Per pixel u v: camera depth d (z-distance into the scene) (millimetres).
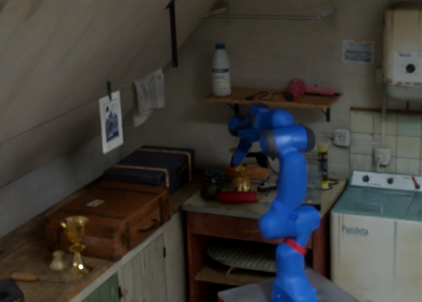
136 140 4648
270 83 4246
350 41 4025
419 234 3662
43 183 4027
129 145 4675
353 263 3824
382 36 3960
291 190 3234
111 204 3648
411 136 4036
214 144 4467
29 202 3933
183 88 4444
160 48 4053
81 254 3503
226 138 4430
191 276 4120
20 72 2783
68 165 4218
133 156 4300
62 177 4176
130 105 4507
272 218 3282
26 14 2449
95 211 3576
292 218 3288
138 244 3597
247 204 3949
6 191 3763
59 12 2643
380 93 4041
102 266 3407
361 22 3980
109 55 3455
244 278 4092
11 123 3126
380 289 3808
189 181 4347
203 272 4175
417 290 3740
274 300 3424
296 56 4152
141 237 3614
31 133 3435
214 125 4435
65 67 3119
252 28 4200
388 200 3871
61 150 4064
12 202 3810
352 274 3841
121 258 3466
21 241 3688
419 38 3631
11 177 3719
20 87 2897
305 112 4217
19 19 2437
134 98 3349
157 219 3738
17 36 2524
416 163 4063
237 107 4350
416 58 3657
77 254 3345
